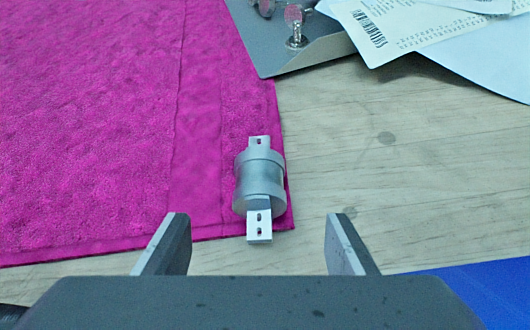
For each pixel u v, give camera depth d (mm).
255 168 188
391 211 200
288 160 228
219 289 81
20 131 263
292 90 265
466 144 222
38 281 197
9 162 246
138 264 109
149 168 231
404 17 258
